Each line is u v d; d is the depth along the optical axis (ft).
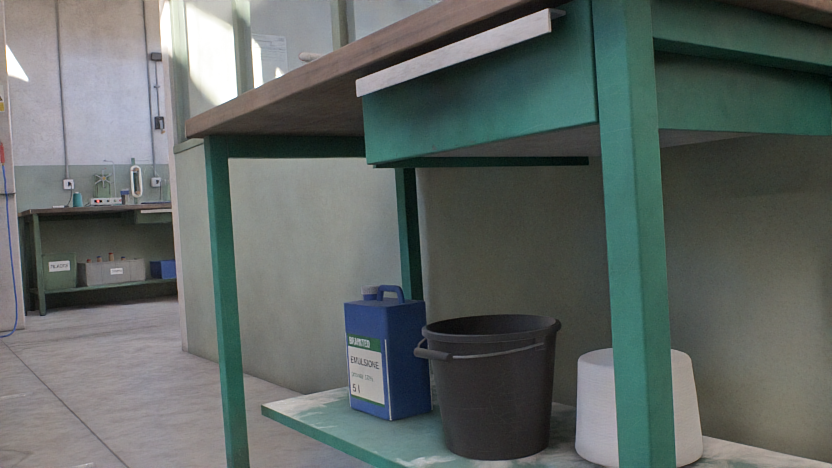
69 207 19.678
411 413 4.823
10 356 12.657
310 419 4.922
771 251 3.792
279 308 8.885
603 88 2.258
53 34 21.582
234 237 9.945
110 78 22.517
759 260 3.849
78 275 21.868
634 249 2.201
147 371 10.518
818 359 3.621
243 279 9.775
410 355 4.828
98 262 20.450
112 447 6.782
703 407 4.181
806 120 3.058
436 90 2.952
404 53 3.009
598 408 3.603
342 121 4.908
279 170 8.637
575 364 4.979
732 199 3.955
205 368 10.489
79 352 12.667
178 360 11.285
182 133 11.809
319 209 7.874
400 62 3.178
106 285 20.558
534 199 5.203
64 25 21.764
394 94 3.200
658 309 2.230
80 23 22.030
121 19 22.736
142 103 23.071
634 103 2.185
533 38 2.489
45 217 21.179
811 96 3.089
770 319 3.818
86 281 20.321
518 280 5.392
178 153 11.713
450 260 6.047
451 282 6.055
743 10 2.582
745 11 2.589
